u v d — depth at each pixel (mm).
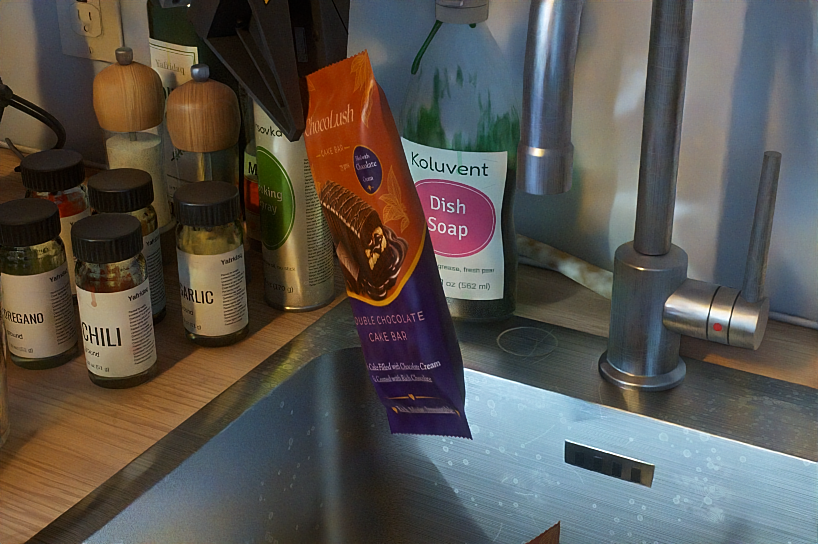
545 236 961
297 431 841
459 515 876
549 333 869
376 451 886
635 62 872
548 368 827
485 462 849
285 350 850
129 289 781
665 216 767
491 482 852
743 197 871
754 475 754
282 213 871
